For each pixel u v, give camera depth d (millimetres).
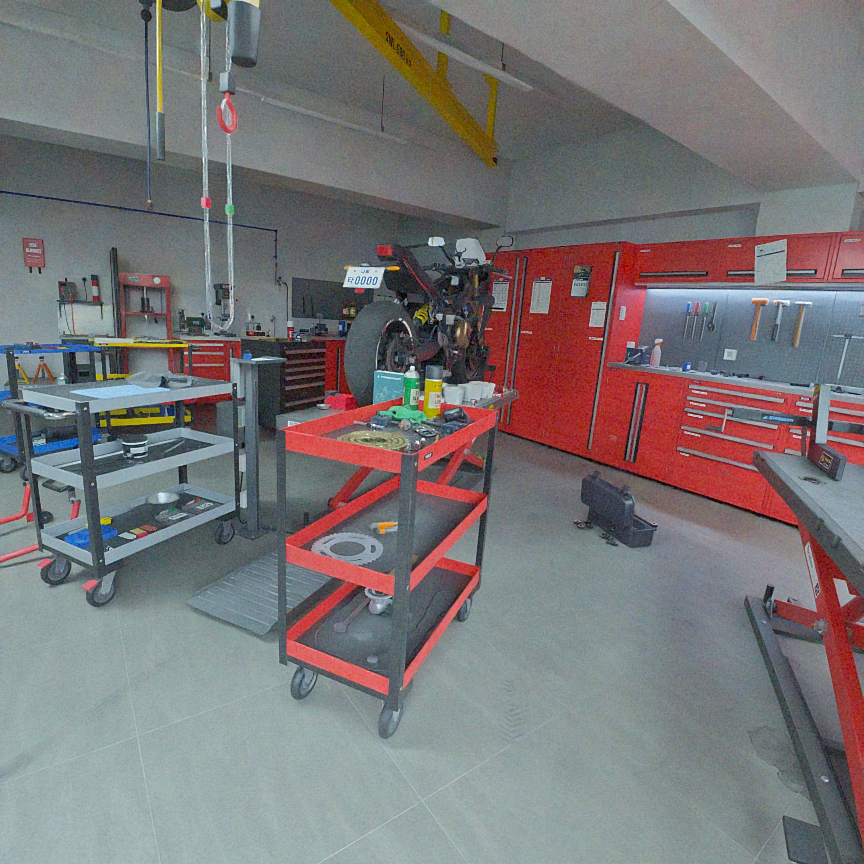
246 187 6077
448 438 1380
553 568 2540
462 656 1816
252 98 3812
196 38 3296
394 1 2786
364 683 1370
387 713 1387
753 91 2074
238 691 1560
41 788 1168
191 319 5627
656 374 4029
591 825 1201
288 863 1064
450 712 1545
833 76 2461
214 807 1175
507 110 4185
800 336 3538
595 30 1759
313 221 6681
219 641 1789
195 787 1222
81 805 1140
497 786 1297
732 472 3600
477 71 3550
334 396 2756
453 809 1224
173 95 3497
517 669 1766
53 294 5174
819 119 2461
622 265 4209
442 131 4784
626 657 1869
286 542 1425
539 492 3699
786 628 2083
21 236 4894
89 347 3475
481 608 2136
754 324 3752
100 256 5349
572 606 2199
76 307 5323
